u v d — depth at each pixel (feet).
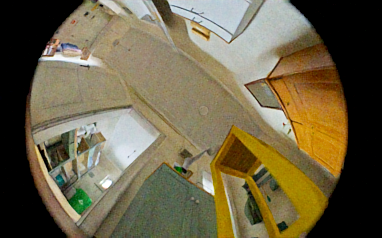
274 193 3.921
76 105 2.339
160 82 9.611
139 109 7.425
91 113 3.208
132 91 8.986
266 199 4.119
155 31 6.618
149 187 1.961
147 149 4.727
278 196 3.478
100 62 7.622
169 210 1.685
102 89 4.090
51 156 1.984
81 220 0.590
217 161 1.994
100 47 6.844
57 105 1.395
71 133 2.865
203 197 2.766
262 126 8.153
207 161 9.372
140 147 11.673
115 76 5.457
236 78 5.571
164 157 5.398
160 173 2.437
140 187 2.869
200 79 9.160
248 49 2.553
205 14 1.470
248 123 9.614
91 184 7.559
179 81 9.414
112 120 9.401
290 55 1.099
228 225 0.712
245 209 4.336
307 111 1.024
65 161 2.816
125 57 9.140
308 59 0.477
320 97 0.498
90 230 0.569
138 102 8.213
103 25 4.958
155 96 10.011
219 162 1.995
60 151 2.960
